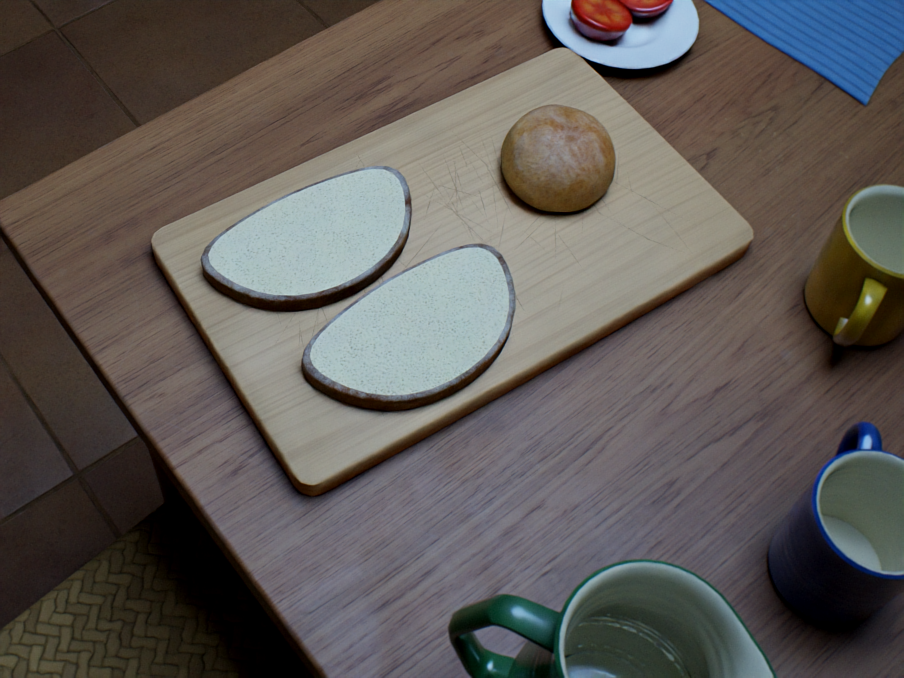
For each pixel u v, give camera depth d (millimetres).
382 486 772
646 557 732
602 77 1003
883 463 671
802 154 940
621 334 840
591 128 871
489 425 798
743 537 737
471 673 622
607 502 758
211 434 801
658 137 929
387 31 1047
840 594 655
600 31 991
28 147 1975
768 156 940
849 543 723
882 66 999
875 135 951
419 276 834
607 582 550
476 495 765
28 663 998
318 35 1046
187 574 1047
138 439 1626
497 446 787
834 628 695
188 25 2150
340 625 713
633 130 934
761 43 1023
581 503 758
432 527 752
